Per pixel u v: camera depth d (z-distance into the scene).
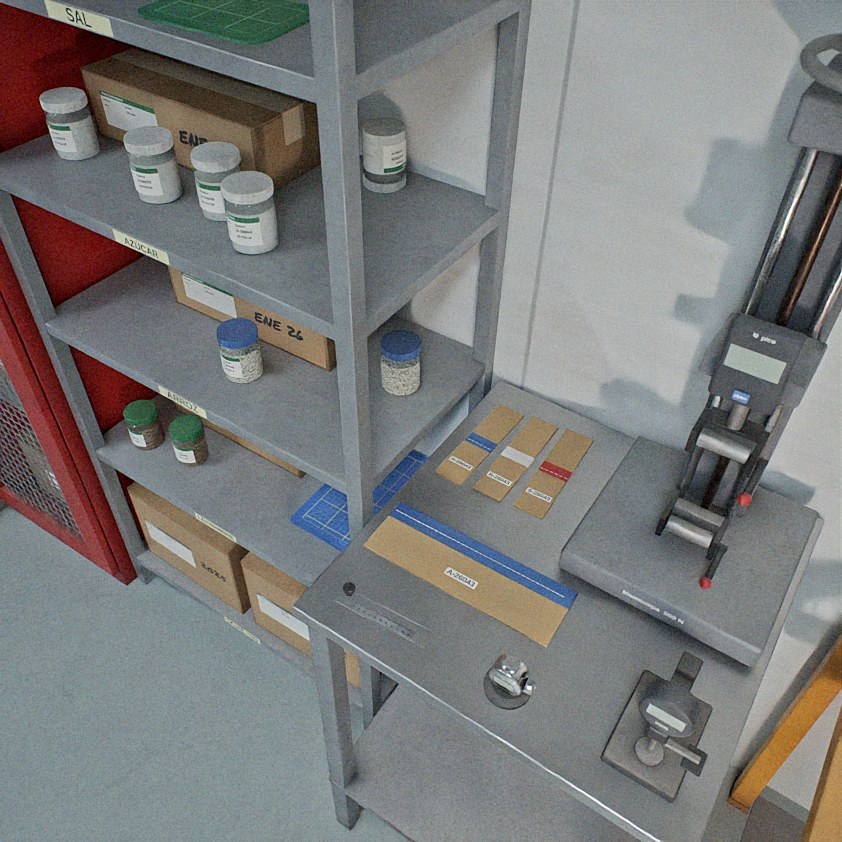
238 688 1.861
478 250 1.310
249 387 1.356
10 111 1.306
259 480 1.658
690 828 0.897
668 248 1.115
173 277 1.481
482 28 0.950
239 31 0.862
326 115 0.797
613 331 1.251
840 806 0.931
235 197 1.043
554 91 1.076
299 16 0.900
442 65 1.150
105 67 1.286
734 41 0.920
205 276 1.088
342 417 1.096
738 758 1.724
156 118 1.247
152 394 1.847
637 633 1.071
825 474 1.186
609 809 0.910
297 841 1.627
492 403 1.395
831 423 1.132
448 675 1.023
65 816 1.658
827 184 0.828
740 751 1.705
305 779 1.714
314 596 1.105
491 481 1.259
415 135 1.248
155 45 0.881
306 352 1.389
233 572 1.747
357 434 1.100
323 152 0.828
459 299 1.399
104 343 1.435
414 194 1.233
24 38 1.279
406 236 1.144
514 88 1.076
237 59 0.824
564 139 1.108
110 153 1.313
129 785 1.702
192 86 1.239
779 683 1.511
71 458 1.728
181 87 1.236
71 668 1.893
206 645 1.939
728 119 0.972
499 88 1.084
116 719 1.805
